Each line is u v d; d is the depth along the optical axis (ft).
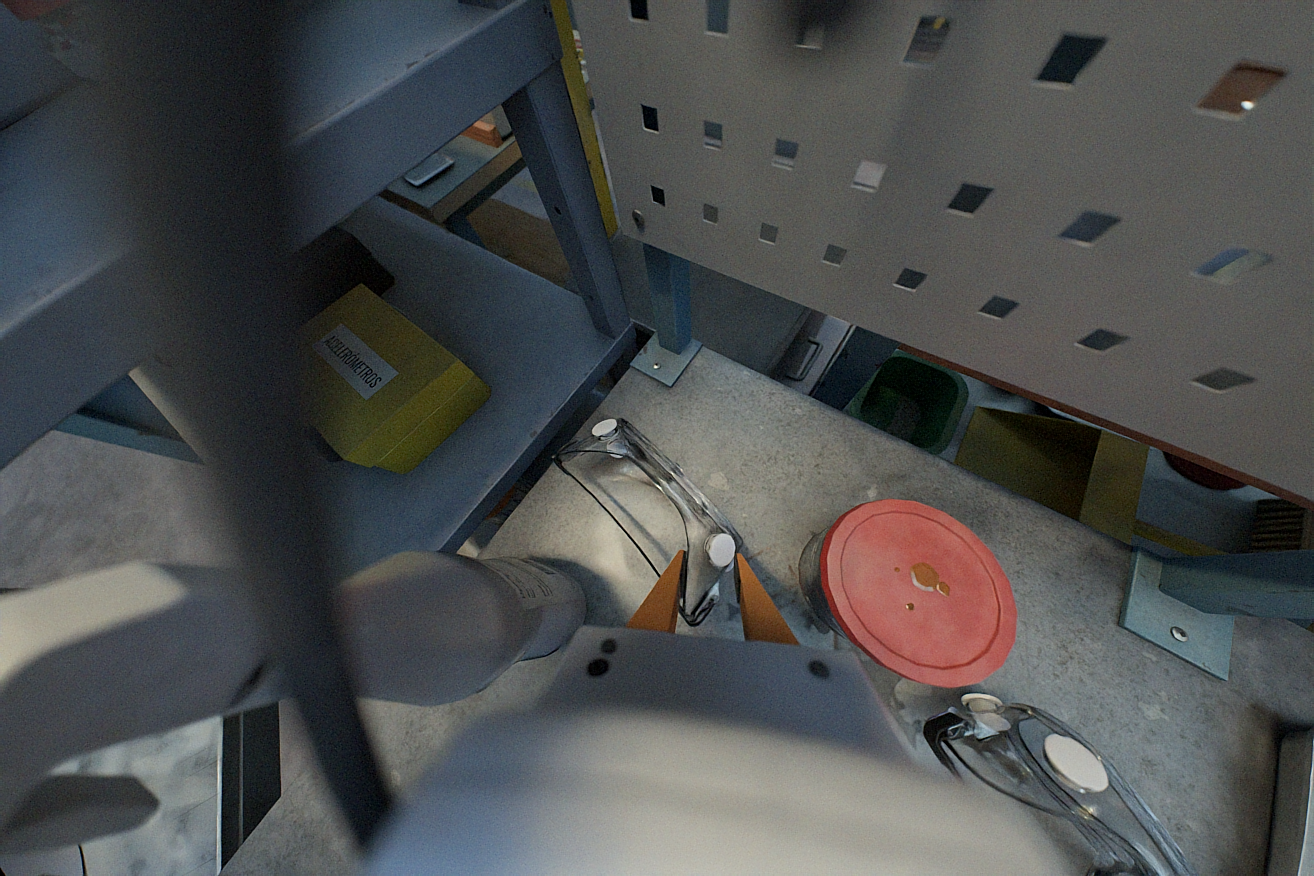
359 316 1.310
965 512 0.999
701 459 1.138
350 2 0.709
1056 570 0.923
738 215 0.626
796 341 2.037
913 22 0.352
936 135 0.406
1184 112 0.308
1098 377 0.512
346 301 1.350
